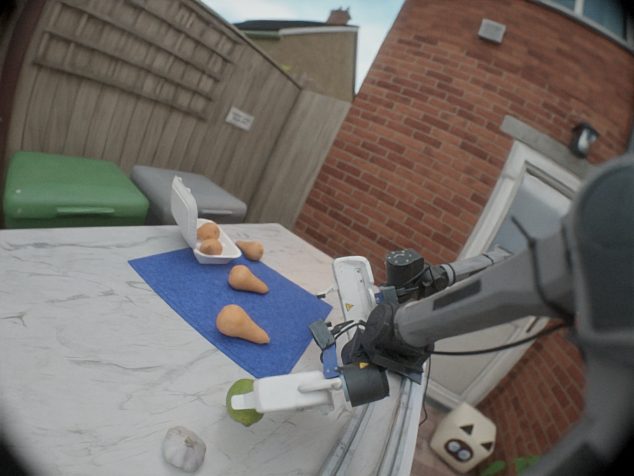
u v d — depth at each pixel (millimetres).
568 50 1000
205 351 400
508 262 141
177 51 985
